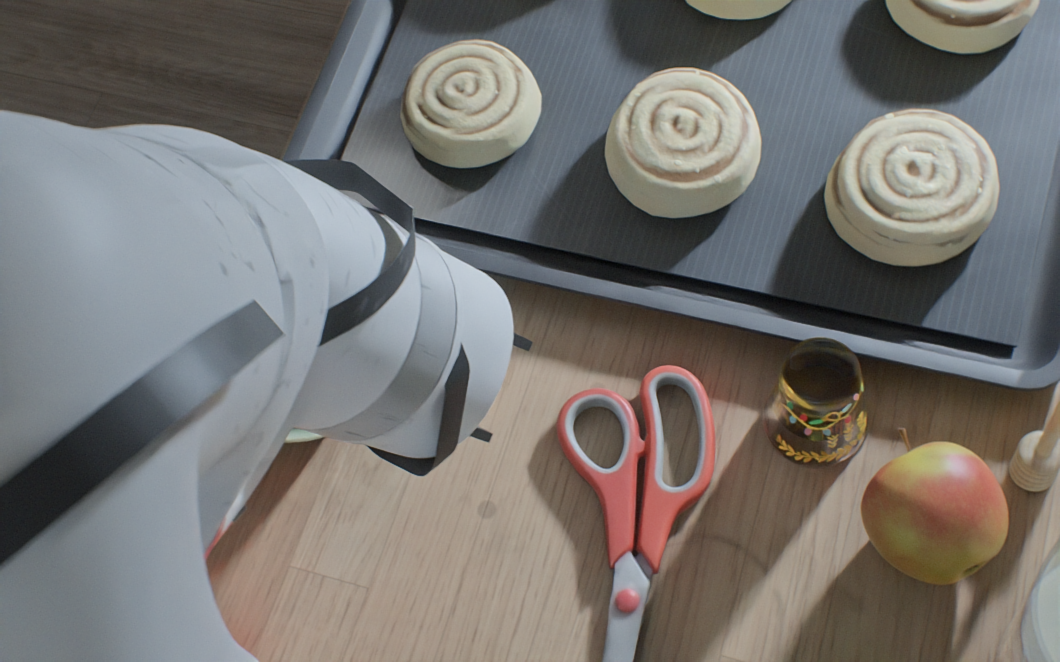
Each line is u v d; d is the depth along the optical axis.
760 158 0.748
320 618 0.677
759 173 0.744
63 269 0.196
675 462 0.687
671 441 0.692
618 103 0.775
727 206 0.738
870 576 0.651
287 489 0.708
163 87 1.974
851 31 0.774
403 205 0.456
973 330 0.690
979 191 0.690
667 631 0.652
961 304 0.697
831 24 0.778
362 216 0.447
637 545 0.664
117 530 0.192
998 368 0.667
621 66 0.785
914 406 0.683
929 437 0.676
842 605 0.647
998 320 0.691
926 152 0.699
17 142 0.205
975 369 0.668
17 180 0.198
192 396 0.201
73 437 0.188
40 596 0.186
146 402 0.195
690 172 0.712
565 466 0.694
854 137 0.716
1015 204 0.716
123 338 0.200
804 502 0.670
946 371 0.670
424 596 0.675
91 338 0.195
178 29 2.014
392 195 0.459
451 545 0.684
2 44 2.043
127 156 0.245
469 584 0.674
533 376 0.717
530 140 0.772
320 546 0.693
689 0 0.782
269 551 0.695
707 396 0.700
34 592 0.185
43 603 0.186
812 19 0.781
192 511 0.215
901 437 0.677
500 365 0.517
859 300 0.705
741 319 0.695
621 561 0.661
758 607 0.652
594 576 0.668
